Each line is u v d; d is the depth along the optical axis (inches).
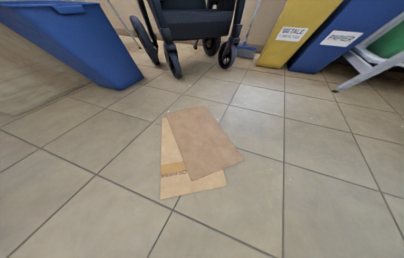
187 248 8.89
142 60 33.55
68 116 17.92
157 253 8.69
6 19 11.61
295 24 21.65
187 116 18.15
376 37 26.14
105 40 16.47
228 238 9.32
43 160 13.21
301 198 11.31
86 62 15.85
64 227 9.52
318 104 21.50
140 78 25.58
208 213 10.35
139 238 9.19
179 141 15.03
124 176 12.27
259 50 39.17
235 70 30.53
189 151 14.10
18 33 13.58
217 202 10.92
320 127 17.64
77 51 14.45
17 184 11.53
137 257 8.53
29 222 9.67
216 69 30.66
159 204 10.76
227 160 13.37
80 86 23.14
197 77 27.42
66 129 16.23
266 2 28.21
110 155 13.81
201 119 17.63
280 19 21.64
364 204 11.10
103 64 17.73
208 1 22.45
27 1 13.65
